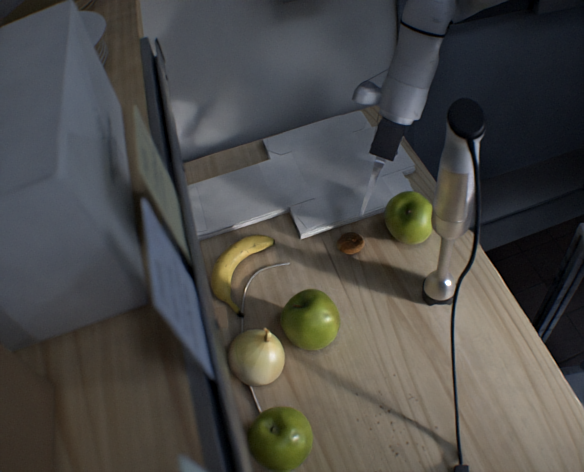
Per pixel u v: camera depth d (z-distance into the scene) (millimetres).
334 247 919
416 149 1553
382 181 989
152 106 487
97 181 303
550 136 1708
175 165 434
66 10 377
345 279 870
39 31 359
